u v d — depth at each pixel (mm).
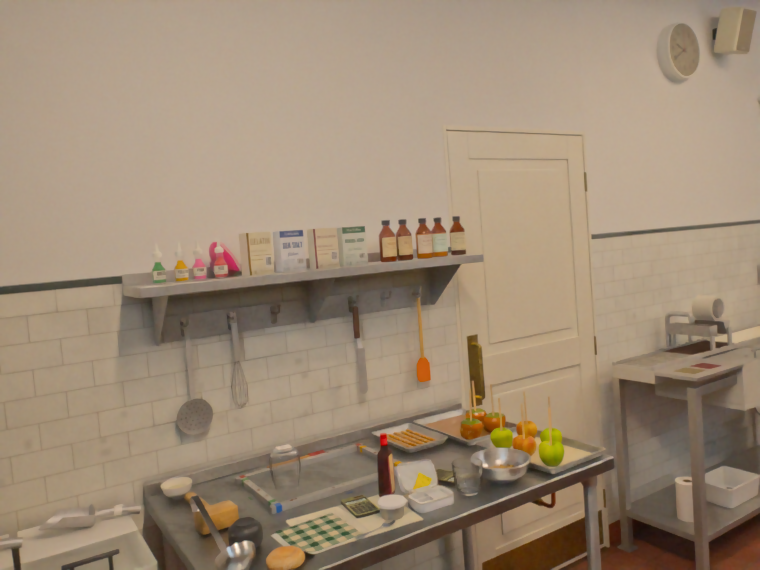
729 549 2951
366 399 2318
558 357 2864
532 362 2775
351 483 1820
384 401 2360
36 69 1739
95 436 1825
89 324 1815
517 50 2716
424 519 1588
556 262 2856
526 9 2744
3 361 1701
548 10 2817
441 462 1983
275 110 2119
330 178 2232
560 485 1791
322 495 1770
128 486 1875
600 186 3013
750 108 3735
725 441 3611
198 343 1984
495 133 2651
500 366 2674
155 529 1917
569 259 2910
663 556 2935
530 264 2768
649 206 3218
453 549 2542
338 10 2246
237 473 2028
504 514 2693
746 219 3718
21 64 1720
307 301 2187
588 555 1954
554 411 2855
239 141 2052
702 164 3471
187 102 1962
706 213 3494
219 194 2018
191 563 1461
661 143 3270
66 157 1781
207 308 1999
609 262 3052
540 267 2802
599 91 3005
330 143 2231
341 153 2255
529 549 2769
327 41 2223
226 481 1964
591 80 2974
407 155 2410
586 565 2909
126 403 1870
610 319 3058
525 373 2753
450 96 2520
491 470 1734
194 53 1972
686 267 3395
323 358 2221
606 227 3039
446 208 2513
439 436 2189
